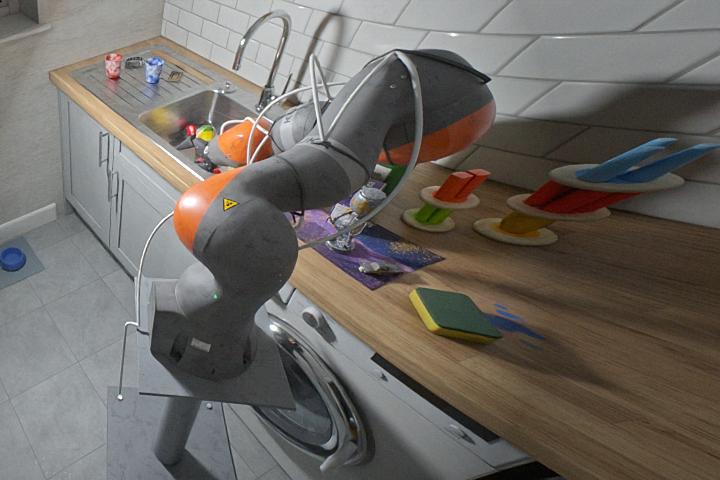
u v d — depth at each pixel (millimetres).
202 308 939
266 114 1620
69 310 2153
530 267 1112
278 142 1113
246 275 800
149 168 1626
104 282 2257
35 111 2094
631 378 963
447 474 1103
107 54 2069
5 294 2249
